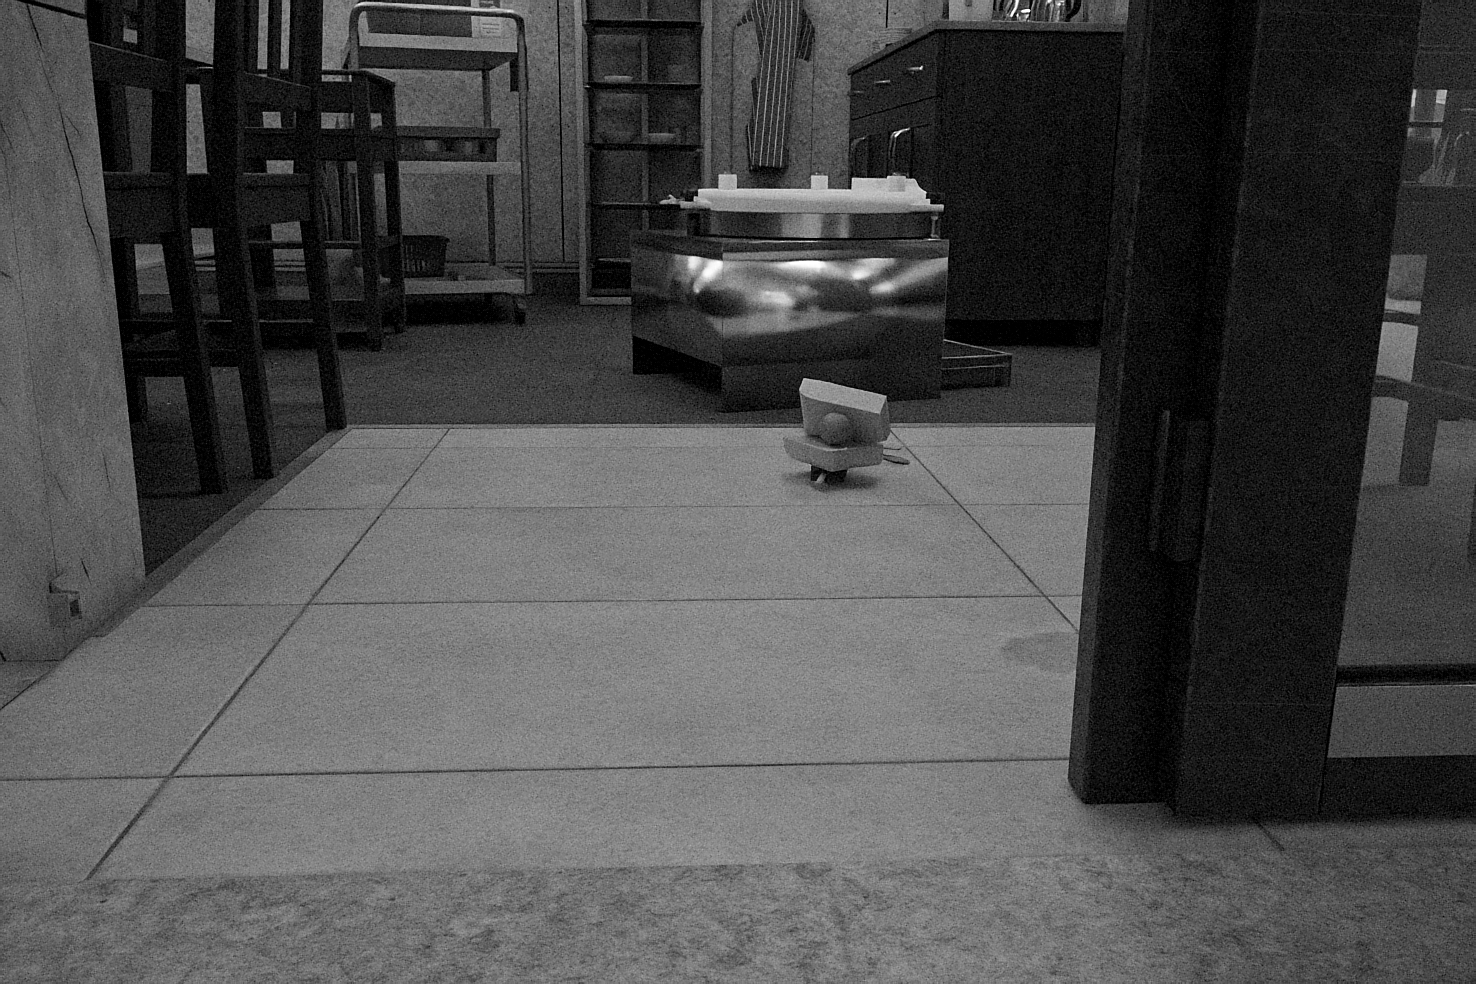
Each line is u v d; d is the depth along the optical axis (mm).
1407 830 911
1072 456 2135
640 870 848
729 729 1067
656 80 4733
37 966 740
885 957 756
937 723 1082
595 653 1234
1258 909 810
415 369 3003
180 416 2397
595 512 1750
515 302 3913
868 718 1091
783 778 981
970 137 3341
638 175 4811
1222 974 743
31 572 1178
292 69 2054
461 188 4781
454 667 1195
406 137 3770
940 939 775
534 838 888
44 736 1041
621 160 4794
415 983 727
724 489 1887
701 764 1004
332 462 2036
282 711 1093
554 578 1461
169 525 1658
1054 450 2181
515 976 735
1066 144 3362
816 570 1501
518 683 1159
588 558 1539
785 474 1986
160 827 898
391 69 4665
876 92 4185
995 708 1114
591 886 829
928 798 952
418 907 803
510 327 3849
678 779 978
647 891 823
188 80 3858
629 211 4841
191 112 4656
